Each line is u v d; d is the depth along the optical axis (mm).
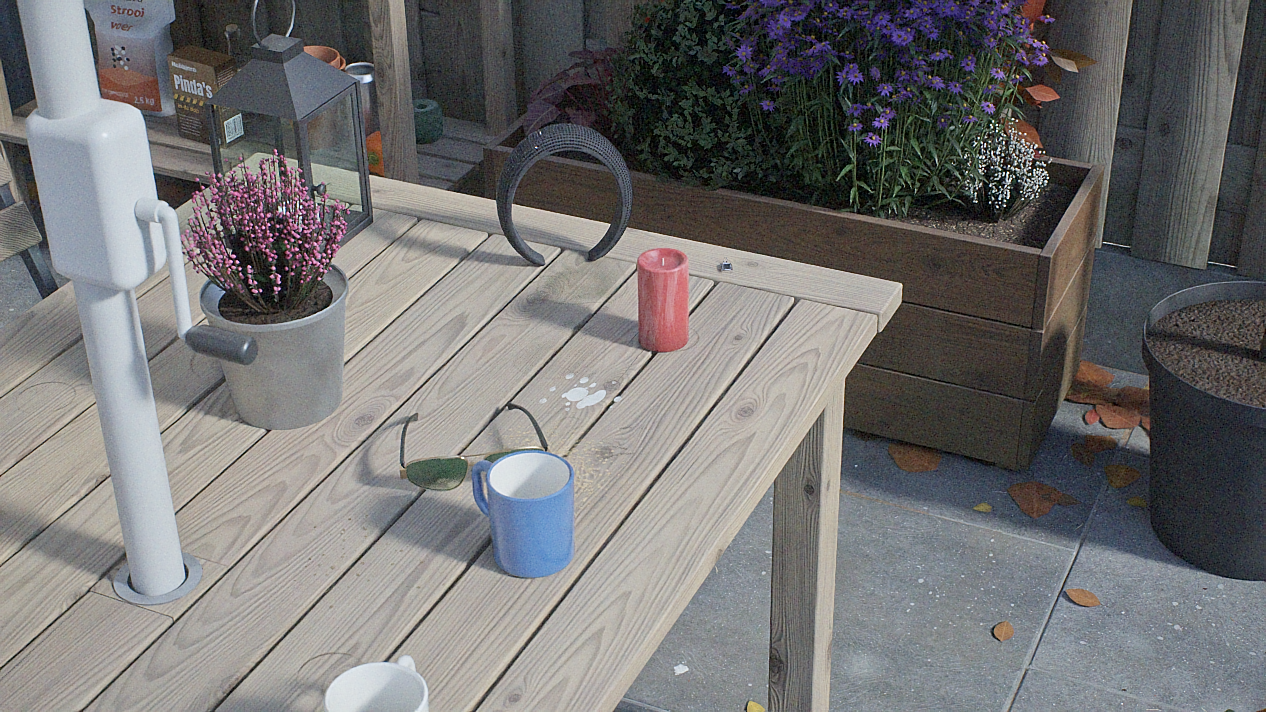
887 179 3015
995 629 2778
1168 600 2835
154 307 2152
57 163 1471
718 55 3011
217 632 1656
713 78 3014
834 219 3019
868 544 2965
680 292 2014
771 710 2439
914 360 3084
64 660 1628
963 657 2731
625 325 2100
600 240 2234
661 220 3167
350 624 1663
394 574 1723
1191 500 2836
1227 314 2934
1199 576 2883
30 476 1866
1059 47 3146
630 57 3080
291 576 1722
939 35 2808
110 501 1828
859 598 2850
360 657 1625
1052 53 3071
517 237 2184
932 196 3154
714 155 3060
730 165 3027
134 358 1584
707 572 1749
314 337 1875
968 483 3102
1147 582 2873
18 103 4244
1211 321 2916
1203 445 2761
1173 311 2950
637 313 2122
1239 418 2680
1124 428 3232
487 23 3509
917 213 3102
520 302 2146
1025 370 3003
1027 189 3003
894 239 2989
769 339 2069
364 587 1708
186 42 3974
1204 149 3123
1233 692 2659
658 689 2683
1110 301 3341
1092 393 3321
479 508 1763
